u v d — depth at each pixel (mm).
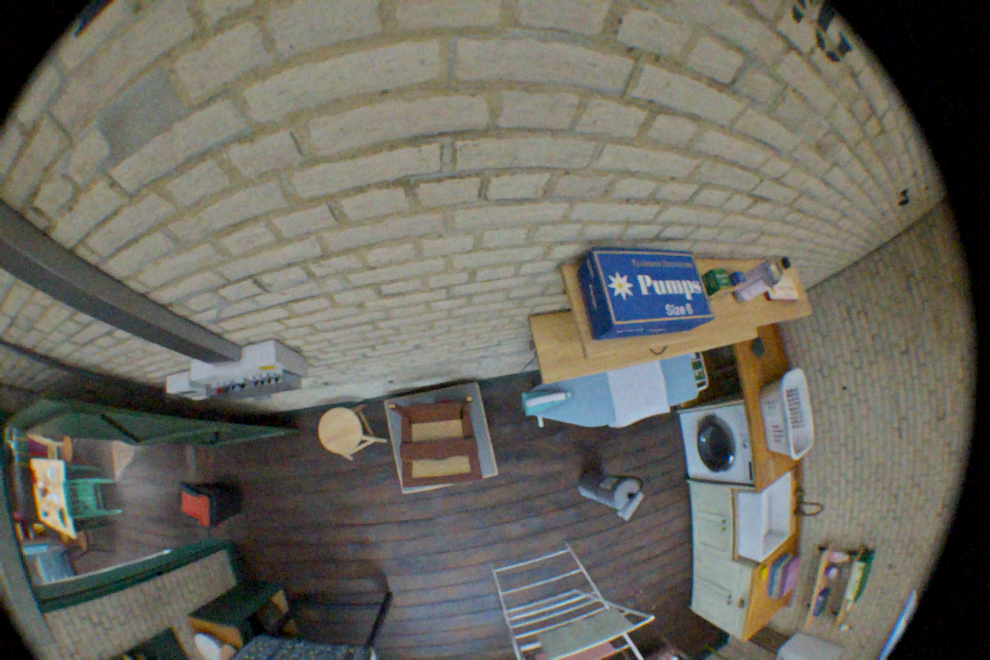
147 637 731
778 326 1645
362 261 595
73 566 1572
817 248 688
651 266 631
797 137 246
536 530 2244
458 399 2087
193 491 1729
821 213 459
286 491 2243
